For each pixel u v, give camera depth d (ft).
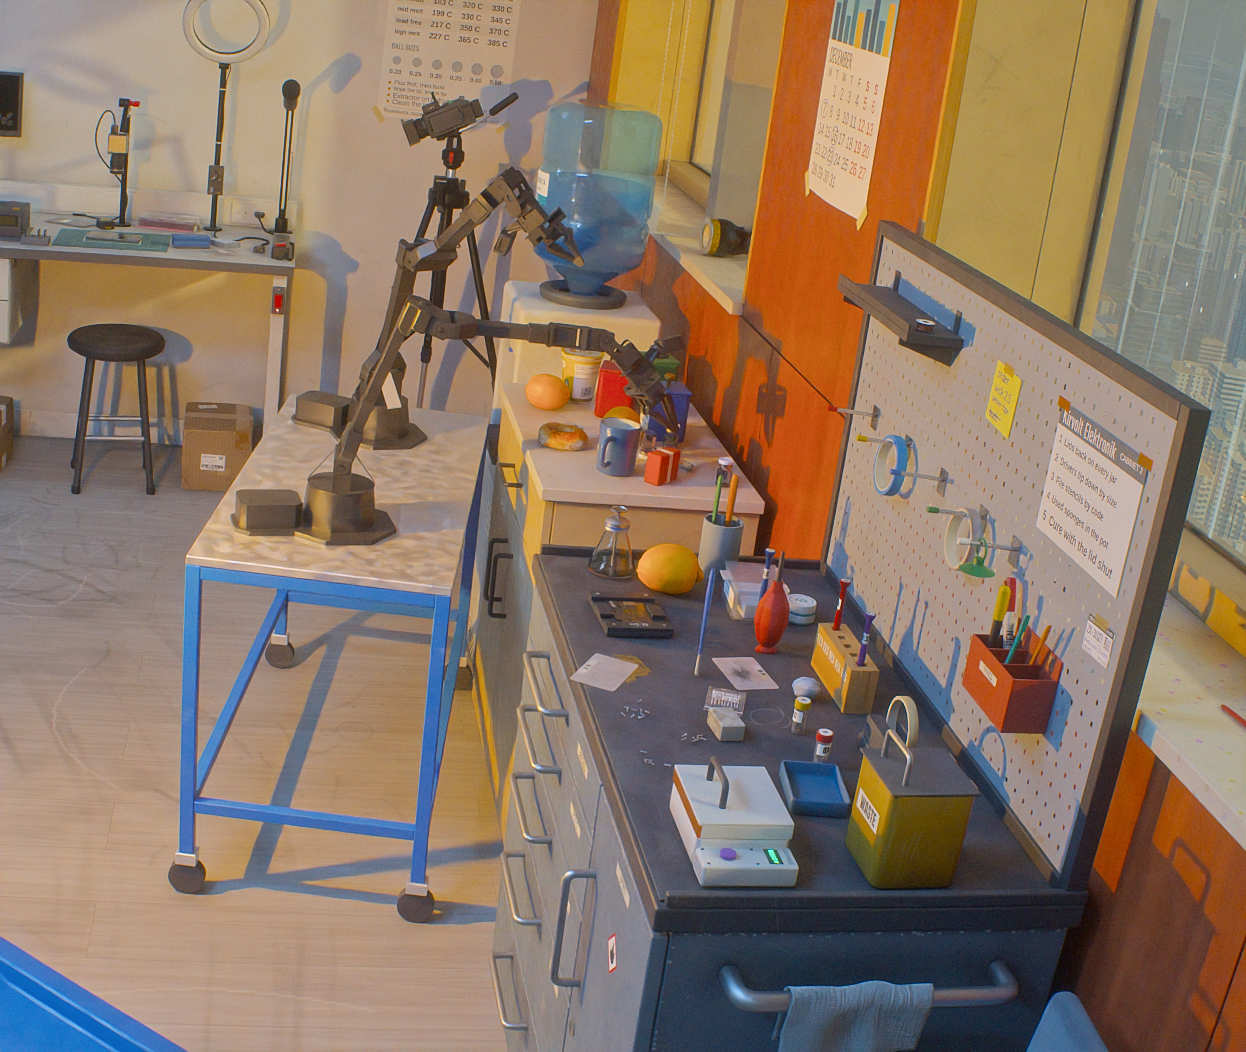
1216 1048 4.967
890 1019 5.457
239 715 12.158
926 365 7.271
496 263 17.642
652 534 9.847
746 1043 5.663
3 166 16.323
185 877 9.852
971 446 6.751
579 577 7.979
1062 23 7.543
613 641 7.322
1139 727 5.477
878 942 5.597
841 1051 5.477
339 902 10.058
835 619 7.225
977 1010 5.800
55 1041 4.498
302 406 11.573
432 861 10.653
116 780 11.023
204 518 15.788
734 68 12.474
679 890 5.471
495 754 11.063
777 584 7.306
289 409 11.893
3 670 12.272
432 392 18.050
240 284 17.235
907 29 8.129
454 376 18.027
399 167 17.077
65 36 15.961
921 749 5.810
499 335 9.500
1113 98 7.720
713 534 8.111
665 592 7.876
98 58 16.104
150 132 16.478
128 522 15.433
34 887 9.696
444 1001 9.265
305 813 9.730
